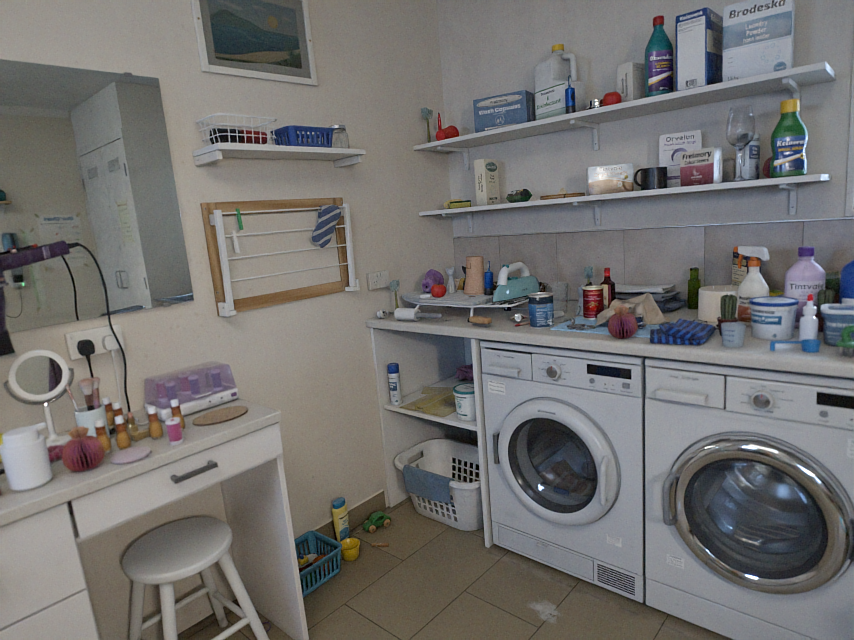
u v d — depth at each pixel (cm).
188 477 134.7
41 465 118.4
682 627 167.1
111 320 161.2
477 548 216.5
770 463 138.8
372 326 233.6
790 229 179.9
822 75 156.2
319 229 207.0
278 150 179.3
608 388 169.3
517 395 193.8
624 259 219.6
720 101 186.9
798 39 169.2
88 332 153.7
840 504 130.4
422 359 262.5
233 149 167.9
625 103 184.1
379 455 248.0
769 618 150.4
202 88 176.8
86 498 120.6
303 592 195.2
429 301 220.7
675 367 154.4
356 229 229.2
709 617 162.2
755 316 151.0
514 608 181.7
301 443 215.4
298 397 212.9
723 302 155.6
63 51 147.6
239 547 190.1
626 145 211.1
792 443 138.3
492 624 175.4
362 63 225.7
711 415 150.5
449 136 244.4
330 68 213.9
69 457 122.0
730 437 145.8
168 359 174.5
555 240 238.4
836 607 138.6
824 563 134.6
